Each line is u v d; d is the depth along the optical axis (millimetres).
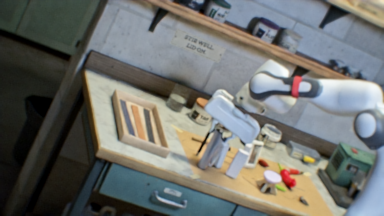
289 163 3233
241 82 3300
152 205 2702
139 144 2670
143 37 3133
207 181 2706
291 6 3193
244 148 2877
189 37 3166
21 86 4871
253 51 3248
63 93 3202
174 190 2691
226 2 3062
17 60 5197
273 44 3168
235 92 3315
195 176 2695
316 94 2444
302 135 3442
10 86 4796
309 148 3387
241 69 3274
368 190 2331
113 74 3151
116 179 2631
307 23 3241
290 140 3441
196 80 3258
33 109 3926
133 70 3160
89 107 2836
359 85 2402
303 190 3043
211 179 2735
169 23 3128
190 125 3091
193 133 3032
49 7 5333
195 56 3211
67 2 5342
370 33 3314
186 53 3198
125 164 2600
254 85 2548
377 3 3075
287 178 3006
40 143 3274
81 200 2675
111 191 2647
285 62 3298
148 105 3006
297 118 3429
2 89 4707
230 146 3093
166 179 2654
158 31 3134
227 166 2902
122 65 3142
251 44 3065
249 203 2760
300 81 2477
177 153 2796
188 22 3140
